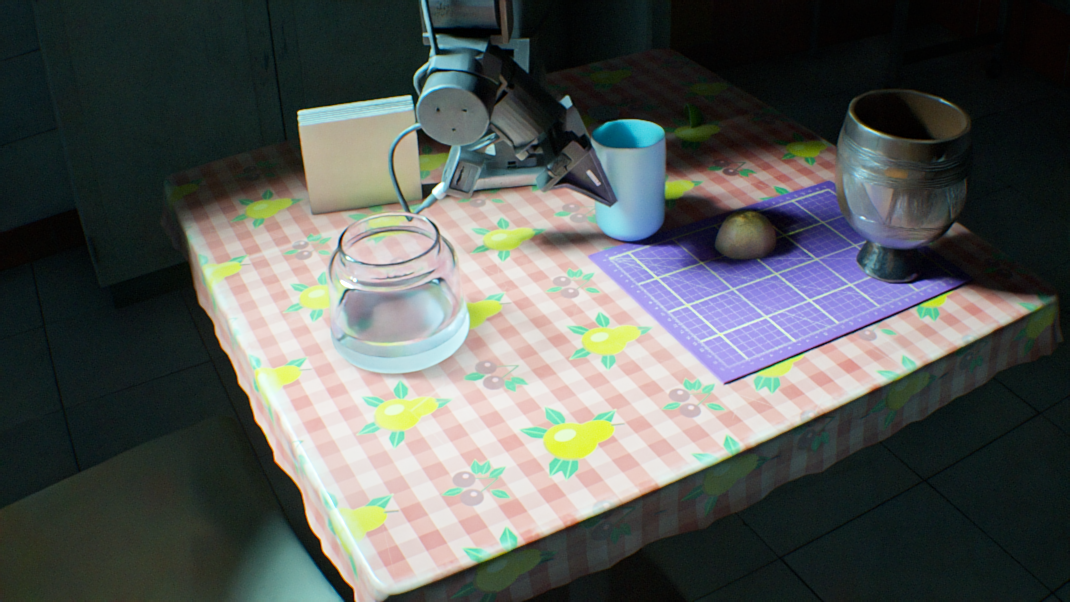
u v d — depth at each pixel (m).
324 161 1.107
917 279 1.011
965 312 0.969
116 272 2.202
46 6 1.857
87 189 2.080
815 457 0.881
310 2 2.133
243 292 1.021
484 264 1.052
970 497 1.793
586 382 0.903
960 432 1.933
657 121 1.299
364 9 2.201
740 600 1.638
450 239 1.090
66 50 1.920
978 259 1.042
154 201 2.169
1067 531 1.707
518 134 0.999
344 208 1.142
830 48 3.454
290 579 1.123
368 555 0.749
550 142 0.983
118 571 1.134
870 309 0.973
